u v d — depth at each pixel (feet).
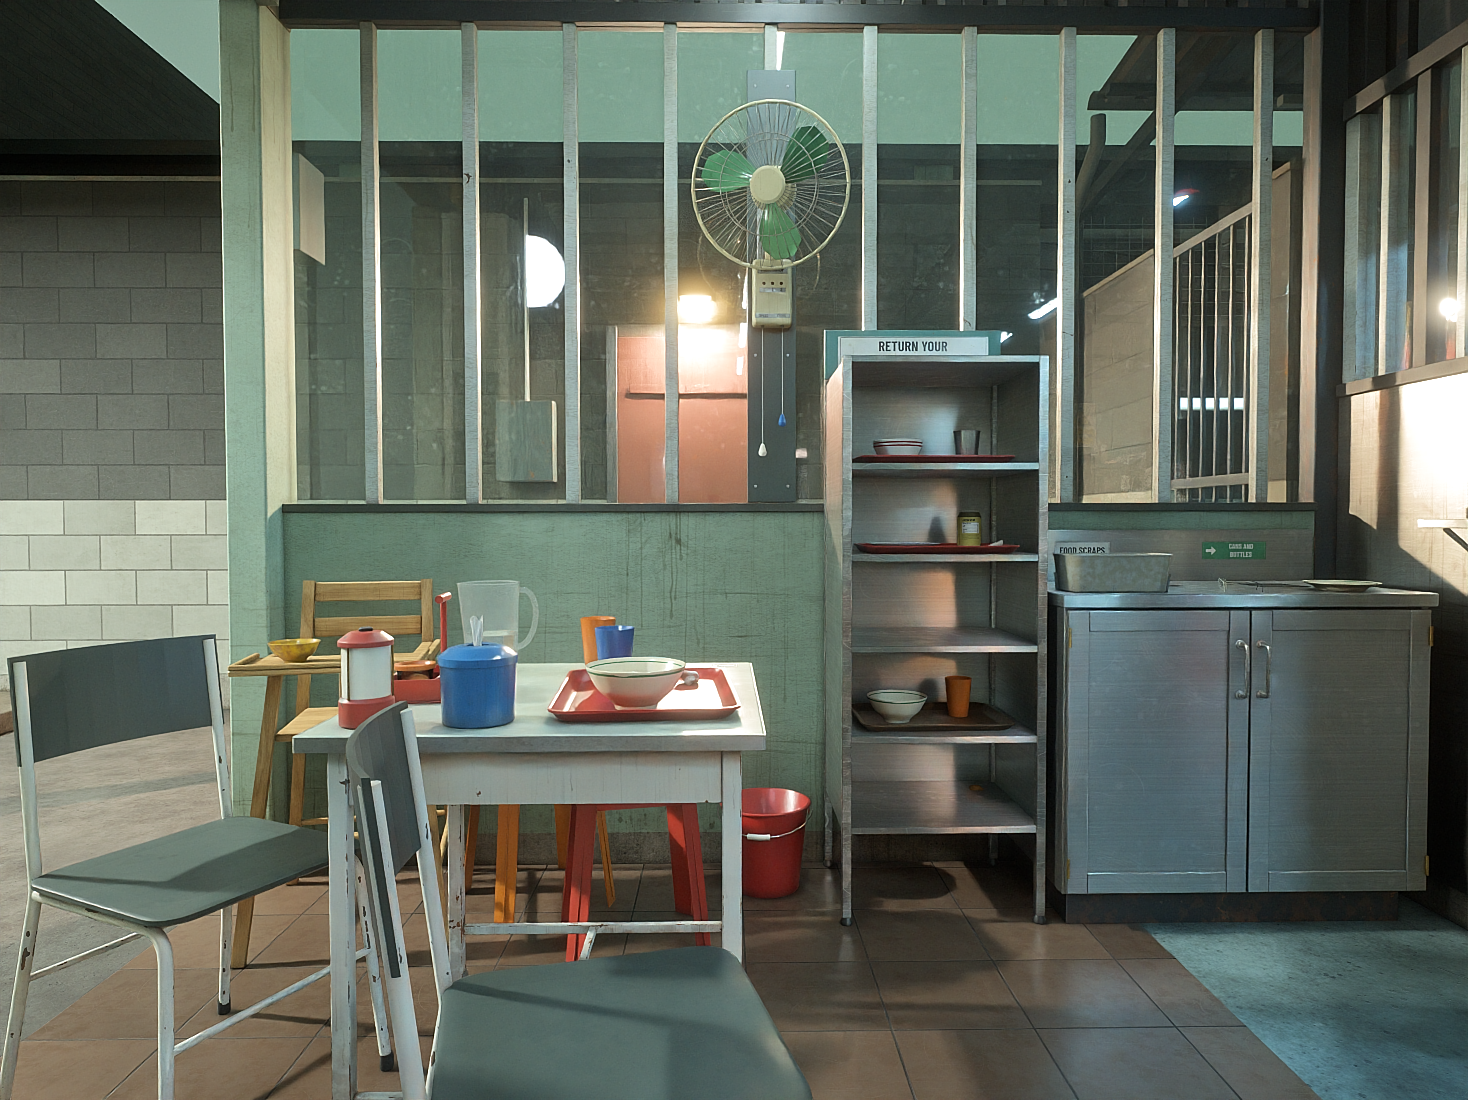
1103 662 7.704
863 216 9.384
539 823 9.350
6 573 17.118
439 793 4.589
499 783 4.593
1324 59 9.313
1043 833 7.941
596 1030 3.652
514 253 17.125
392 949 2.804
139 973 7.118
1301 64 13.237
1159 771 7.738
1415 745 7.752
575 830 7.098
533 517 9.263
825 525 9.198
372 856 2.789
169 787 12.136
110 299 17.014
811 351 17.274
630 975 4.095
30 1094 5.611
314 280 17.072
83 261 16.987
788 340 9.257
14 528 17.098
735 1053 3.492
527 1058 3.462
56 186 16.940
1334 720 7.753
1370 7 9.503
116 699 5.864
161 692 6.099
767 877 8.477
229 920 6.423
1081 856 7.726
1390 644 7.744
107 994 6.801
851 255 17.238
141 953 7.449
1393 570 8.615
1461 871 7.830
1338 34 9.308
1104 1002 6.660
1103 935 7.740
